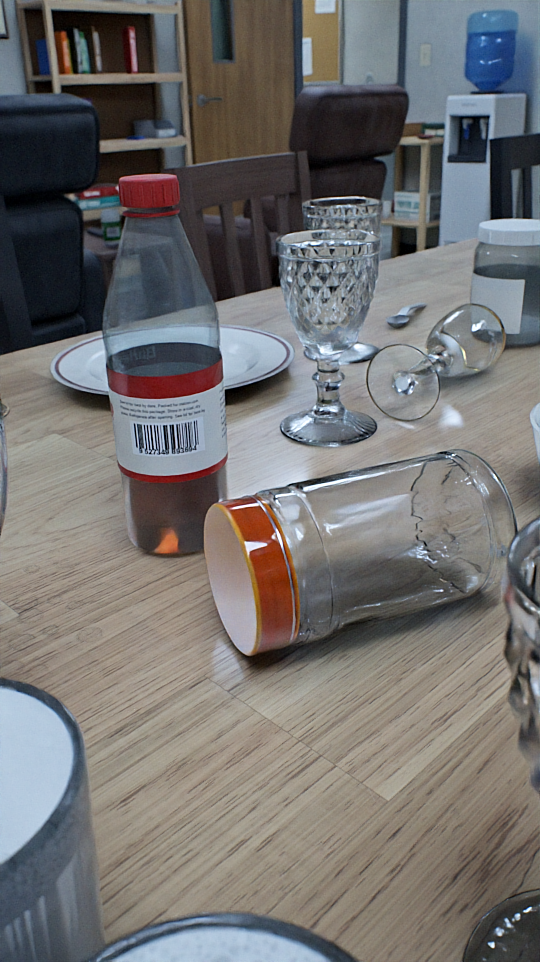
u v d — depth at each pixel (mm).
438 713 391
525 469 635
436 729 382
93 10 4345
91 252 2611
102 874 316
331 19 6865
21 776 227
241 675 422
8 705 254
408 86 5011
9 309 1128
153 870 317
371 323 1044
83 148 2191
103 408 791
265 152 5601
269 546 394
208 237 3134
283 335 1006
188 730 386
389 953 284
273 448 688
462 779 354
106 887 311
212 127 5232
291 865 317
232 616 431
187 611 475
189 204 1441
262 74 5392
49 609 482
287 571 393
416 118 5042
